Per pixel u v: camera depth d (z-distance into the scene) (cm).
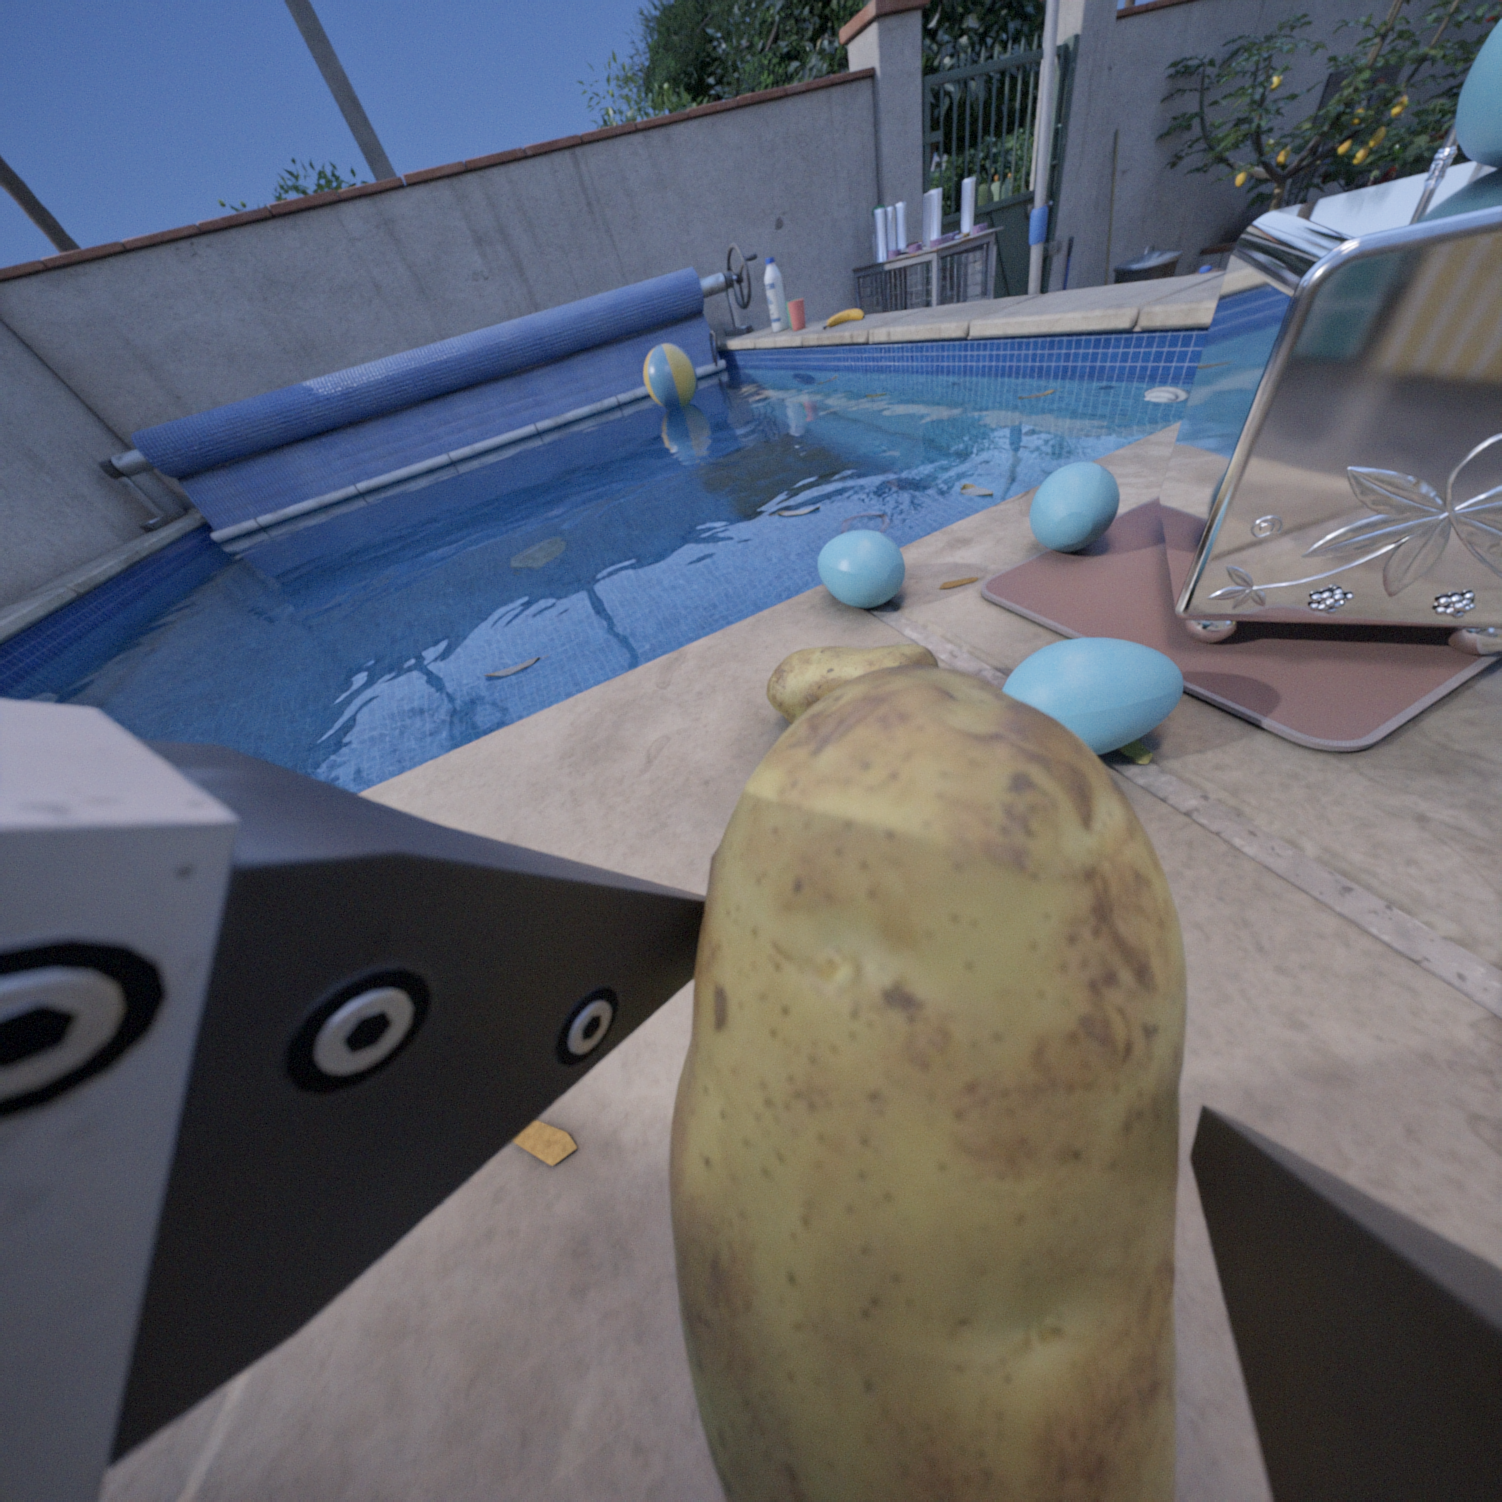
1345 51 389.6
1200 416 28.4
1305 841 20.4
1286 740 23.8
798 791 5.3
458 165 234.1
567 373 260.7
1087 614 33.0
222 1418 15.4
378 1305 16.5
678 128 259.2
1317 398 19.4
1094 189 365.7
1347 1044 15.8
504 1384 14.6
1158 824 22.4
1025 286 384.9
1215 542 23.9
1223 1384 12.0
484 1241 17.1
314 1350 16.0
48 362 217.1
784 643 40.0
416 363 232.4
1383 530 21.2
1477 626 22.3
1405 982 16.6
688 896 6.9
